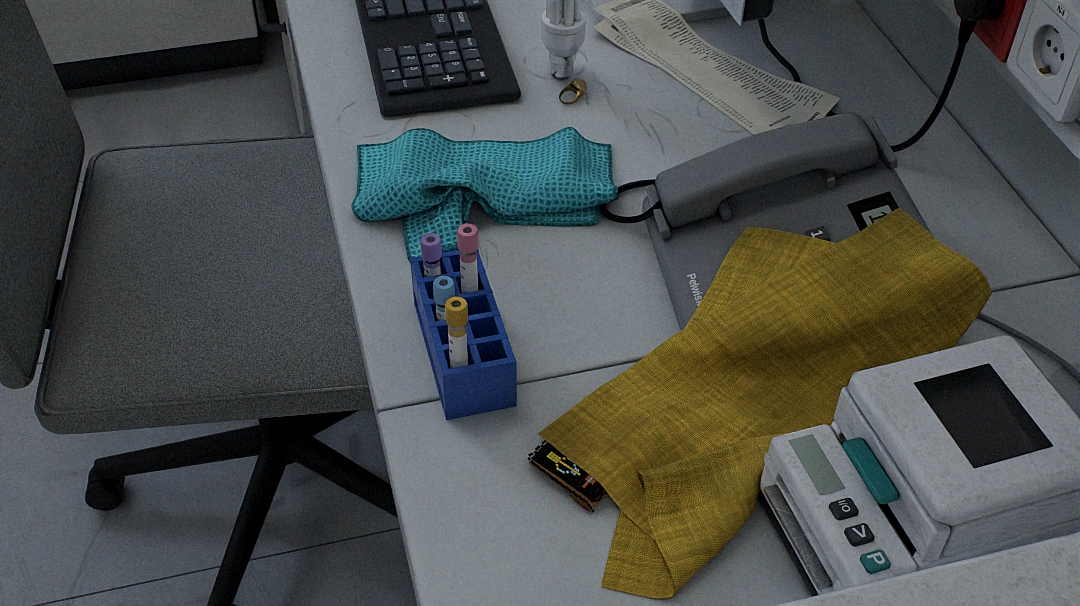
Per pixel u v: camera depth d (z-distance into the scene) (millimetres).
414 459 868
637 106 1170
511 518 833
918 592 496
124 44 2341
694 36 1253
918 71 1219
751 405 903
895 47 1254
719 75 1205
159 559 1675
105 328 1343
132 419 1286
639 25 1251
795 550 795
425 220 1029
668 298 985
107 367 1307
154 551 1684
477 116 1155
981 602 493
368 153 1108
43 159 1380
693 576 802
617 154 1117
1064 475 715
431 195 1032
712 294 949
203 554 1682
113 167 1553
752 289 936
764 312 918
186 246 1447
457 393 875
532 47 1239
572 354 941
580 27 1150
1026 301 988
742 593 793
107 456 1703
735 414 897
